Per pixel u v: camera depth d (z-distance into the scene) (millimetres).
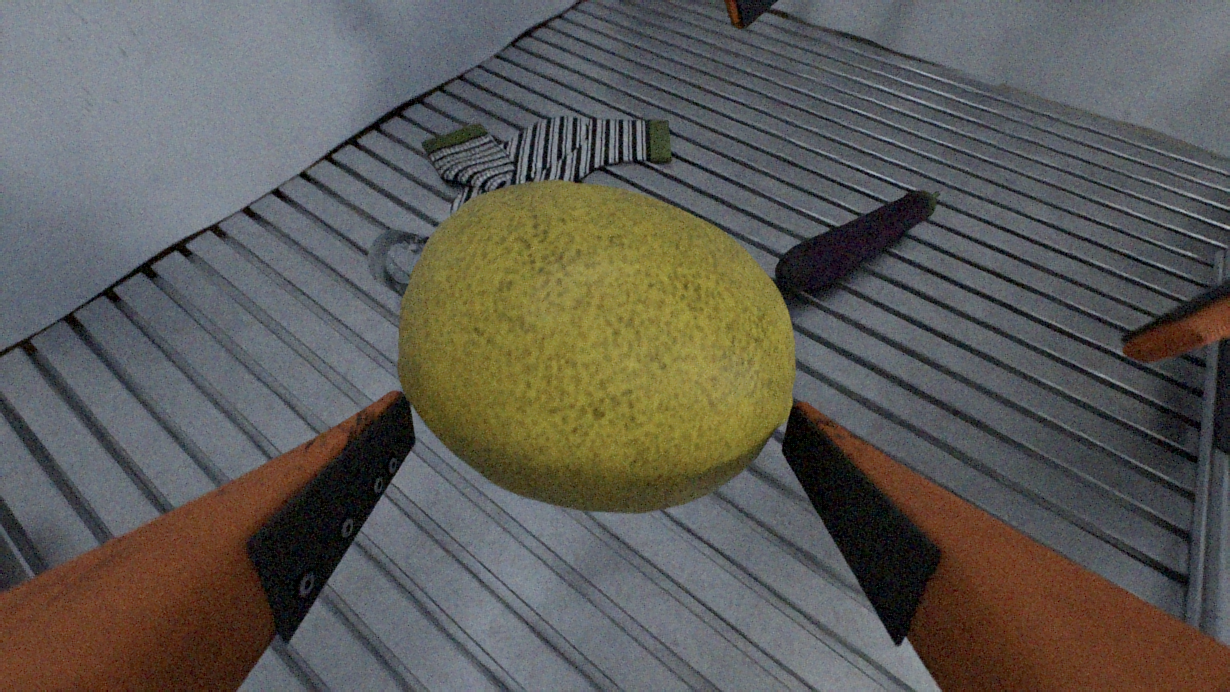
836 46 668
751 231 474
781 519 329
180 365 403
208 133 430
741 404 78
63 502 332
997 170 526
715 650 289
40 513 328
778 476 345
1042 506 347
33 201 367
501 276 69
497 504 333
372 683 279
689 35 679
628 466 74
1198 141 548
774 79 618
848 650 299
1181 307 56
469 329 69
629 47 658
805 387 383
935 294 434
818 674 283
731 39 671
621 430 71
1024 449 363
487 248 71
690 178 515
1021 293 435
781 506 334
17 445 353
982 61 615
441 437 85
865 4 647
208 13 390
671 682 280
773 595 315
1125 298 433
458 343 69
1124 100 560
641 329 69
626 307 69
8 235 363
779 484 350
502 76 623
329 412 369
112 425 362
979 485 342
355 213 484
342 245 460
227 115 435
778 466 349
